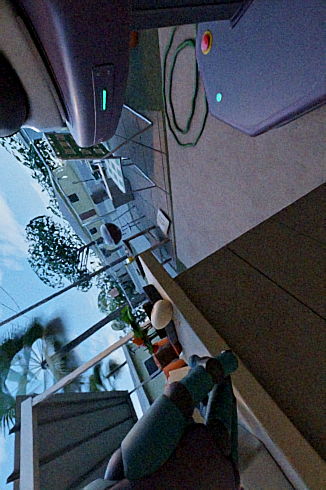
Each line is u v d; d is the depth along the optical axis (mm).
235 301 341
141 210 2980
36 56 206
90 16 139
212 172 1094
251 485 206
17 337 6425
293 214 492
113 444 2665
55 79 220
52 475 1554
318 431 213
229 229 1220
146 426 95
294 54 380
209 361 129
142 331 452
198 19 393
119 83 204
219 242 1406
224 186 1064
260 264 392
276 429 191
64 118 274
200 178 1223
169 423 95
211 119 914
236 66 487
